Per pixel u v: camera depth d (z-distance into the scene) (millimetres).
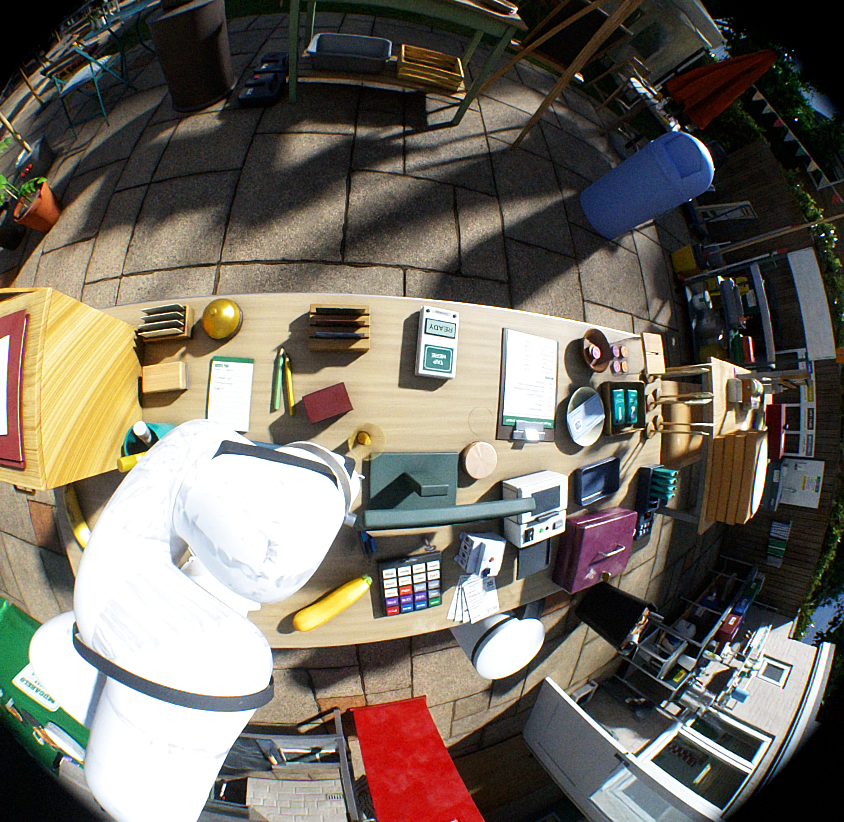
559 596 1616
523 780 1703
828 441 1176
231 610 119
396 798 586
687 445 1510
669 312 2039
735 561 2375
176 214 1024
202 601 107
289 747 864
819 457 1303
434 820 446
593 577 616
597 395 684
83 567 73
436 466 570
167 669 66
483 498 612
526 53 921
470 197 1463
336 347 504
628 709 1440
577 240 1693
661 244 2092
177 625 84
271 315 500
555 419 665
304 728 1121
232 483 123
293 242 1205
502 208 1523
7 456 130
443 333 561
